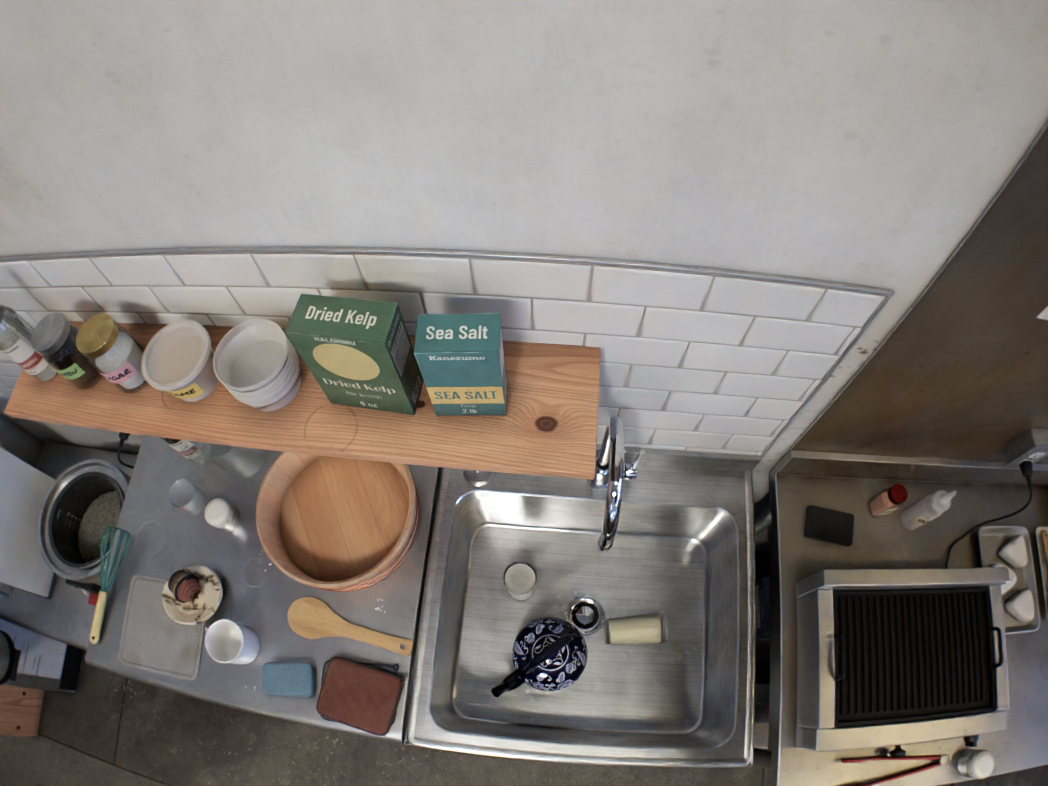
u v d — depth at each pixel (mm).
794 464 1201
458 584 1296
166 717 1807
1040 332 719
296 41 479
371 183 645
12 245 760
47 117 539
